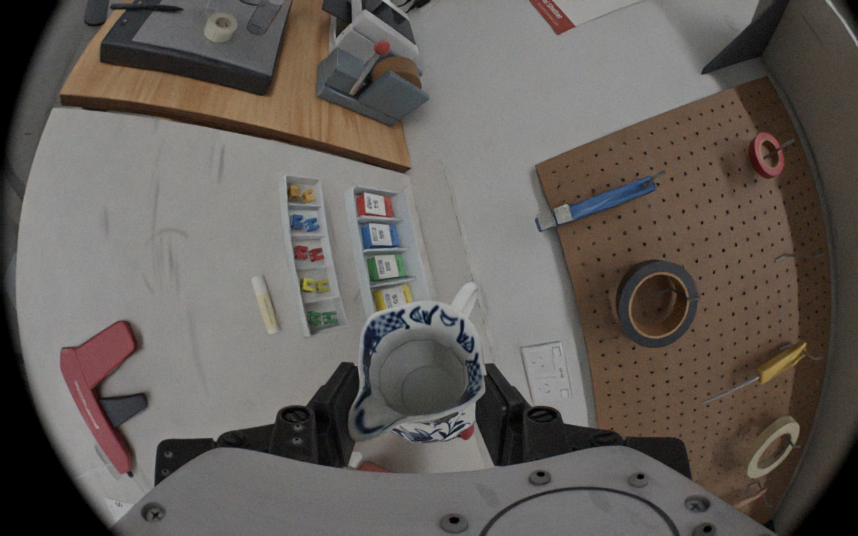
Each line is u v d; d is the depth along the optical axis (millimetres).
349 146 447
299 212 327
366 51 475
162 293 150
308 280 295
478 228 497
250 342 220
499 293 469
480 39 504
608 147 352
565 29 396
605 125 371
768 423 128
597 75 373
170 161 181
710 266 259
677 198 293
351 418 77
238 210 254
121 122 115
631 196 299
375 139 513
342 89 418
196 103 213
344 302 347
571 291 399
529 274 440
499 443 70
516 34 457
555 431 56
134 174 137
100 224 94
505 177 470
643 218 323
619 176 343
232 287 224
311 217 341
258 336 231
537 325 427
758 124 197
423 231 543
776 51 124
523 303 443
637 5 309
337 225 379
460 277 491
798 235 156
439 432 116
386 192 446
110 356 68
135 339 105
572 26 388
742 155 224
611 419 317
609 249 350
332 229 370
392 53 440
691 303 229
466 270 485
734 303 229
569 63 400
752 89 193
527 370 422
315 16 442
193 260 192
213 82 232
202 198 214
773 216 191
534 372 413
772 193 192
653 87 319
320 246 341
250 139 284
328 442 58
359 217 385
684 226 286
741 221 229
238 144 267
